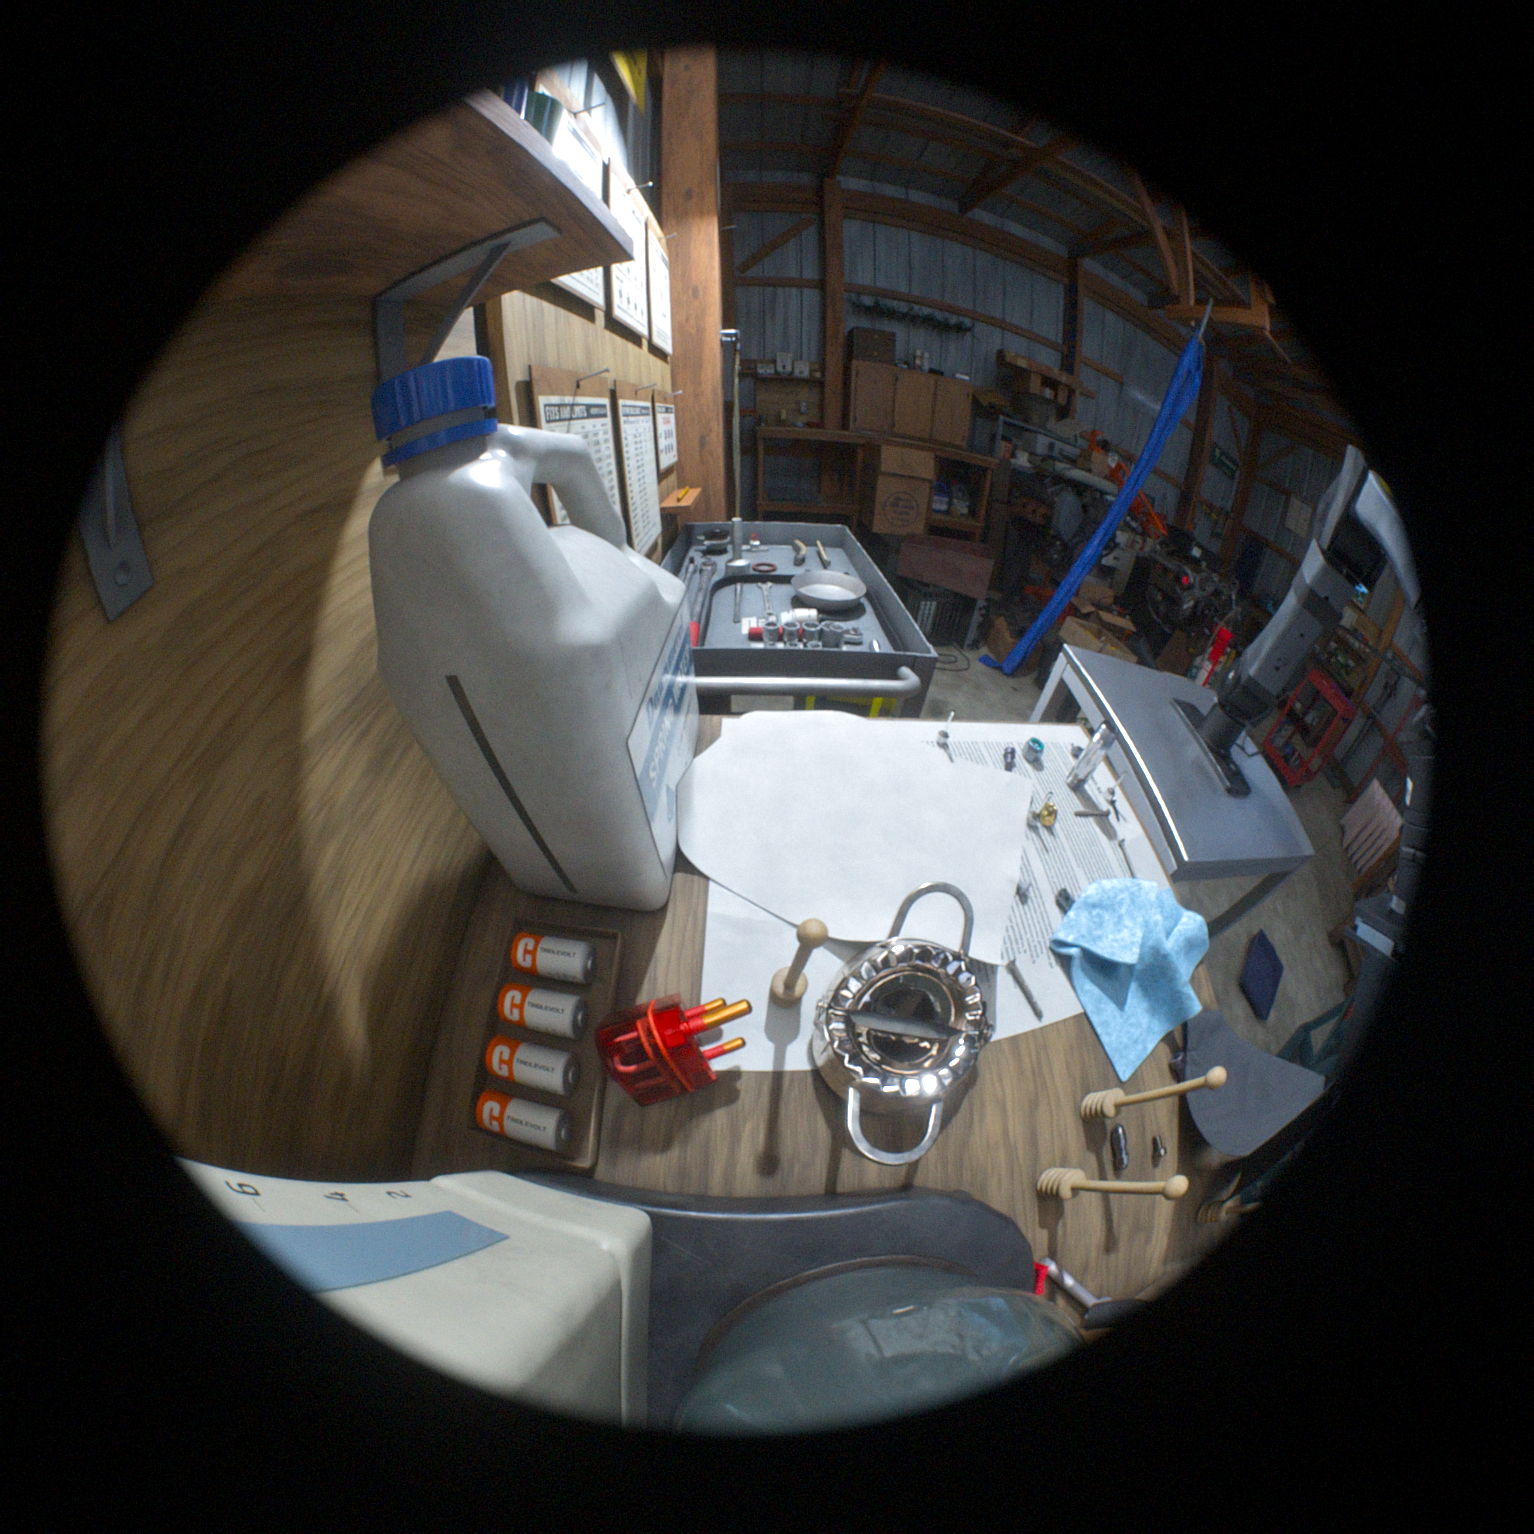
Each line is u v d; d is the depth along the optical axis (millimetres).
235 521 65
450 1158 120
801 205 1341
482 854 278
